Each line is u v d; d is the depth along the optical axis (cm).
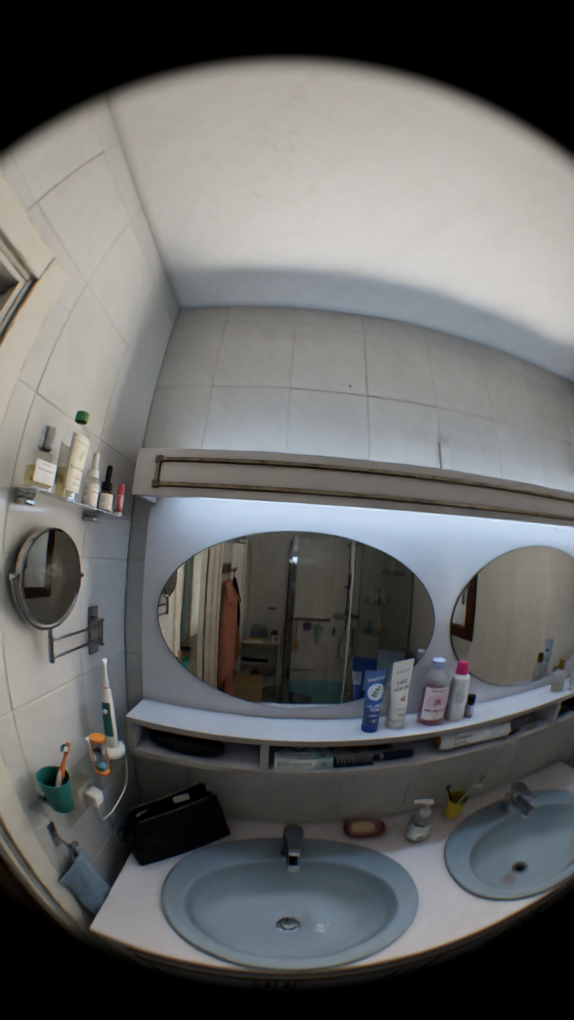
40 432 38.0
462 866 34.1
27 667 34.6
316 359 82.6
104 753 46.1
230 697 68.7
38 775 26.9
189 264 65.6
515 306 62.7
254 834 57.7
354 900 35.4
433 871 36.3
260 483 64.1
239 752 62.8
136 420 72.4
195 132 23.3
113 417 60.8
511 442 80.9
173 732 56.7
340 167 34.1
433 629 70.9
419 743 65.5
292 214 49.4
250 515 74.5
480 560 73.9
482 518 64.2
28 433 35.2
